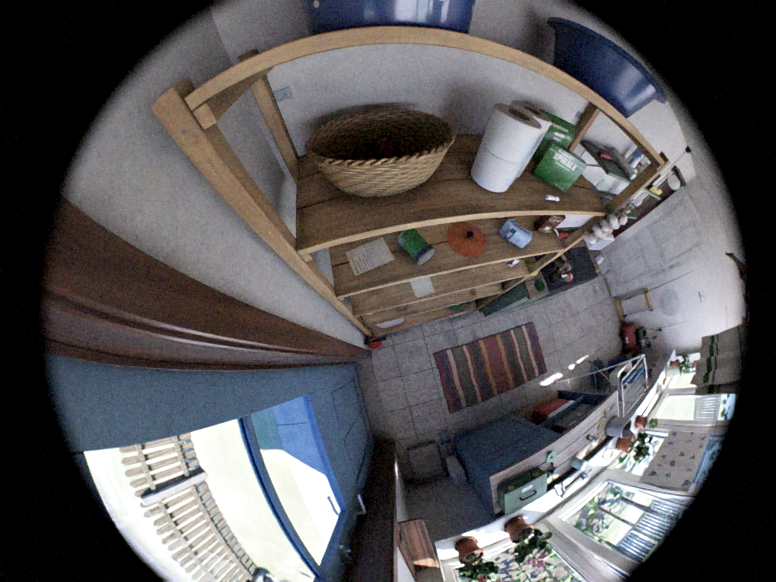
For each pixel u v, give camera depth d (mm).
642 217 1124
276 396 487
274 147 385
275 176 415
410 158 271
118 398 74
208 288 168
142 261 79
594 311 1925
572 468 765
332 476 625
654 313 1255
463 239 686
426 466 1514
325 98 302
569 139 338
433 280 991
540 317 1909
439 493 1247
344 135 356
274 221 272
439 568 477
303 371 718
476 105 370
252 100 230
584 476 652
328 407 853
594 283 2029
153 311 90
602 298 1973
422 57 229
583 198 420
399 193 383
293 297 450
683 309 742
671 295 934
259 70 66
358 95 317
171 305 112
